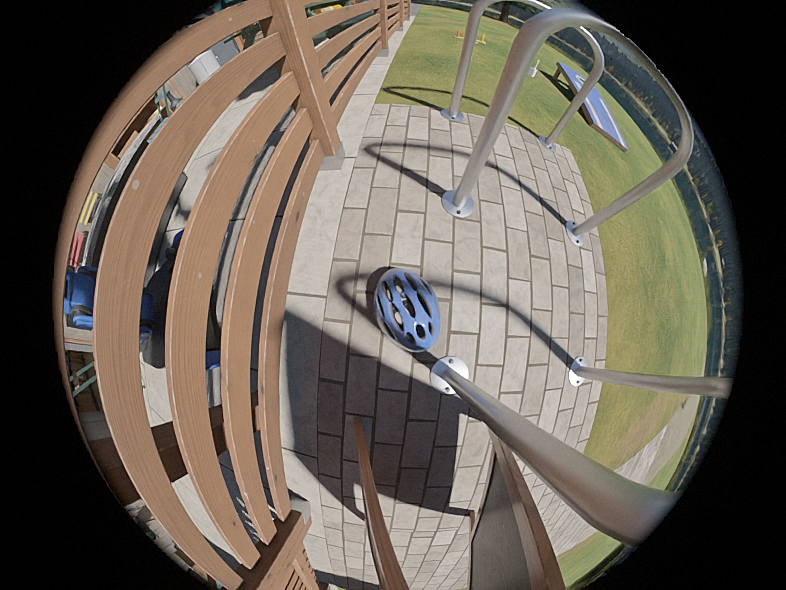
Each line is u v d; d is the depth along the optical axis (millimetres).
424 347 595
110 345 71
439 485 604
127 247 101
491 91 918
